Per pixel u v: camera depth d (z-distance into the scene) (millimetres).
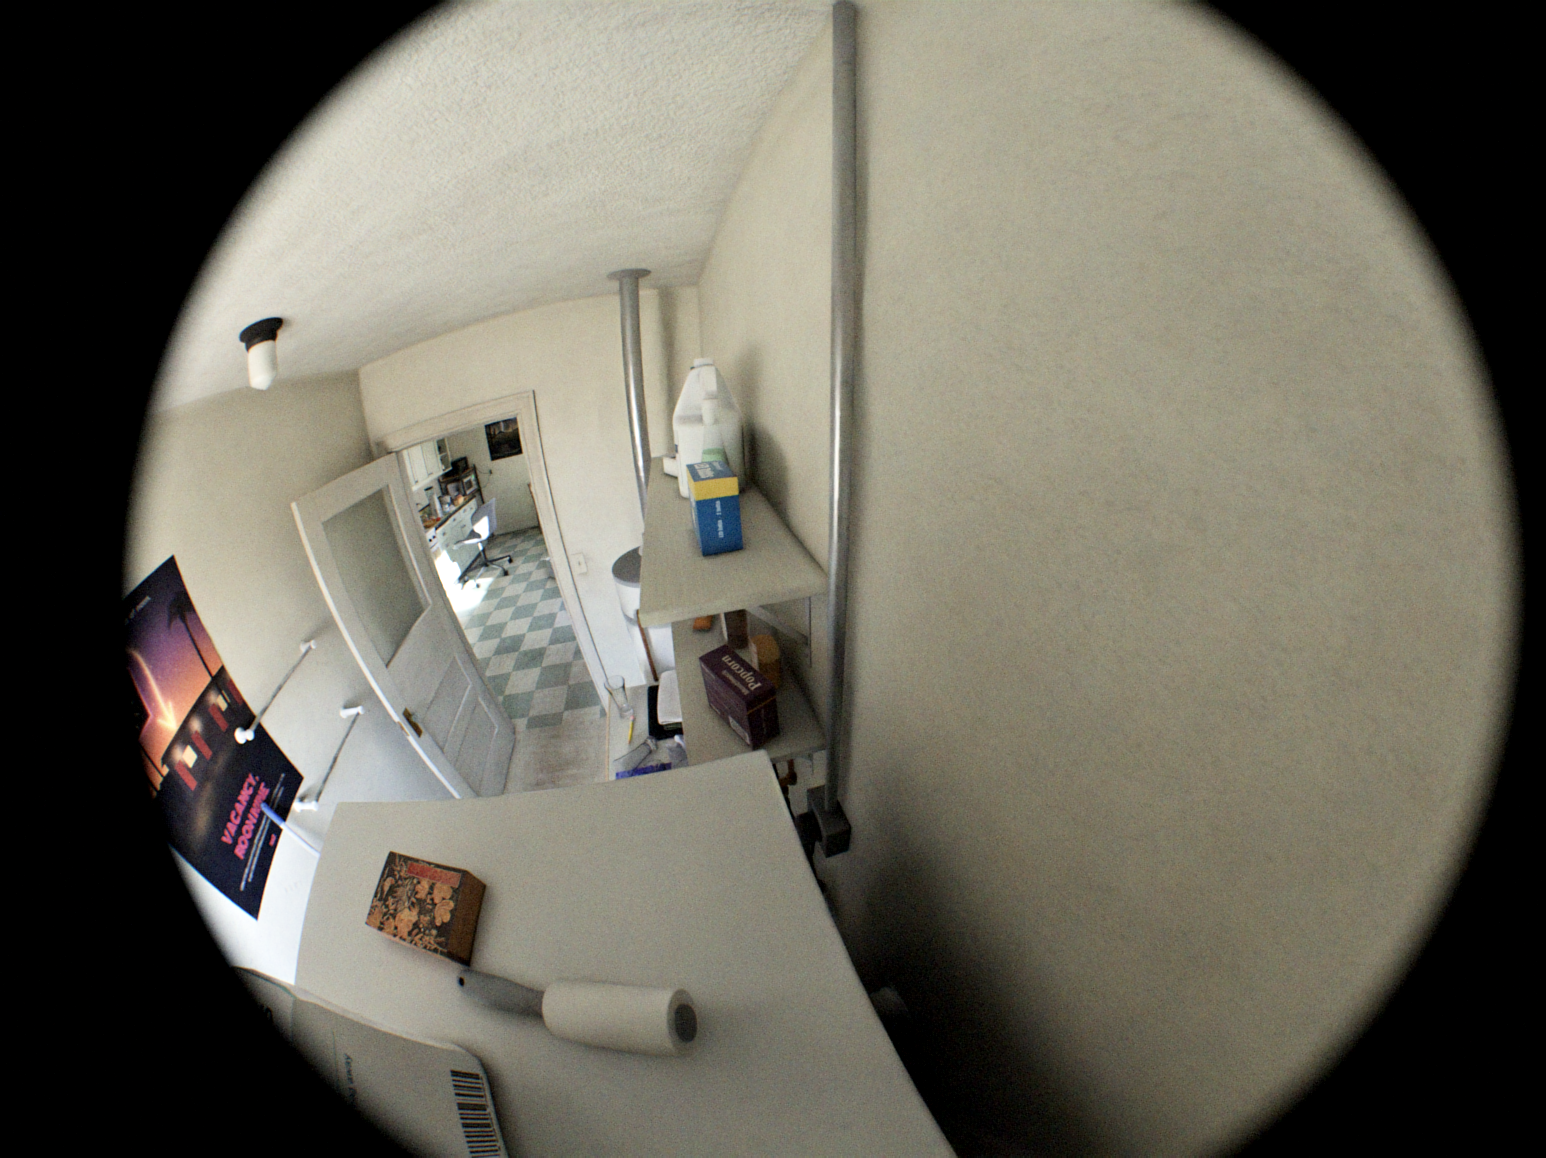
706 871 304
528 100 175
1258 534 94
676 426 772
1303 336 56
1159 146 63
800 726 741
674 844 325
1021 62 82
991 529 244
